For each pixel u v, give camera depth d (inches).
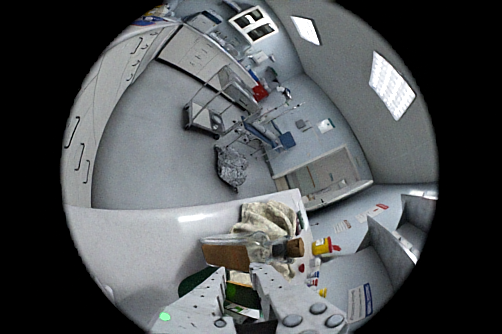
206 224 6.78
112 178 18.28
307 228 28.39
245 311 3.57
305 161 104.79
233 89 38.08
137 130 29.38
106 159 16.95
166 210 5.28
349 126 80.26
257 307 2.60
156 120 38.00
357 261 14.37
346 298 6.49
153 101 37.53
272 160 123.85
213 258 5.00
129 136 26.06
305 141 105.65
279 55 80.58
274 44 66.81
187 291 3.39
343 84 50.72
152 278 2.54
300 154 107.89
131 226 3.09
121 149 22.72
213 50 51.91
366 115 45.32
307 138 104.61
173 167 40.21
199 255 5.35
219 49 52.53
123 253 2.06
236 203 10.14
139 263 2.49
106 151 17.07
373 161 58.68
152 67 36.50
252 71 85.97
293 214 12.64
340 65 37.58
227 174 55.87
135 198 23.99
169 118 44.54
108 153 17.81
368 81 23.35
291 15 22.37
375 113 34.49
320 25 17.57
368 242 16.22
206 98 77.55
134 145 27.65
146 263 2.80
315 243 26.74
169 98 46.80
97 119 7.92
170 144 41.94
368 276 7.48
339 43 21.01
